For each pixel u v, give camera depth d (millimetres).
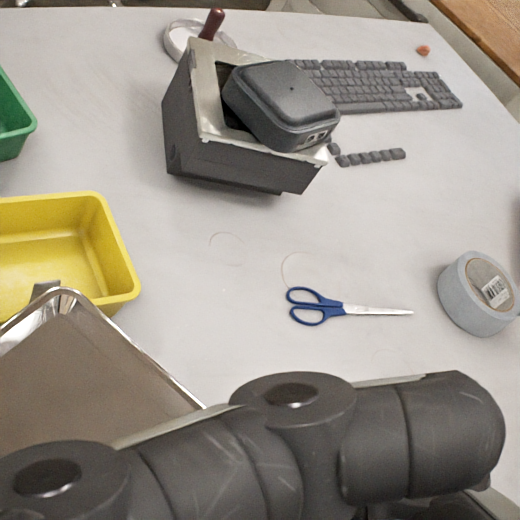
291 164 722
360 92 1055
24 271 586
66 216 619
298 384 109
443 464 99
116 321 605
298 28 1111
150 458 89
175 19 956
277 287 723
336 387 107
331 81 1032
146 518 82
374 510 125
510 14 1850
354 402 102
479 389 105
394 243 866
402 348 755
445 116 1164
